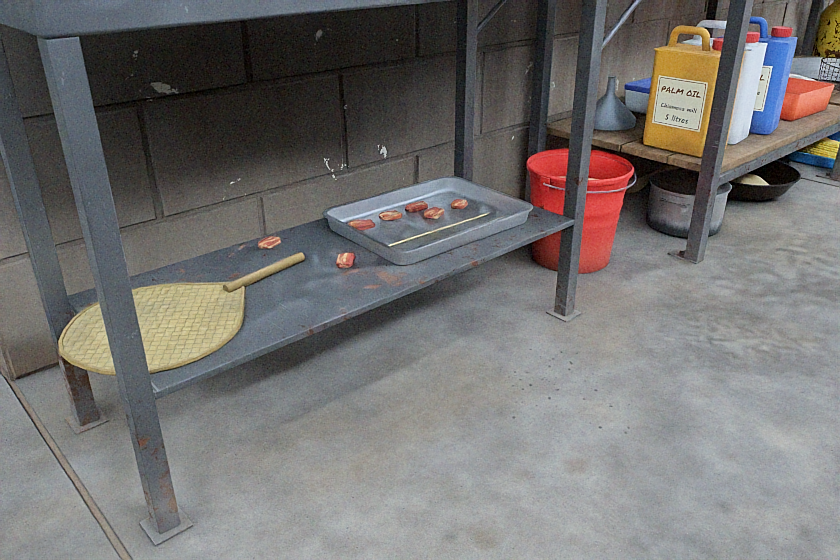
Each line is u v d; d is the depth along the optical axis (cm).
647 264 177.9
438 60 177.6
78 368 116.7
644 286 167.2
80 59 72.1
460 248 130.7
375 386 131.5
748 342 144.9
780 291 164.8
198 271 122.4
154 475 95.2
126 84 128.7
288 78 151.2
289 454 114.8
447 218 143.1
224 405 126.4
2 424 121.8
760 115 194.3
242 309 108.9
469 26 149.8
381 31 163.0
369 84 165.7
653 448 115.9
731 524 101.3
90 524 101.5
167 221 143.5
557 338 146.5
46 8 68.2
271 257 127.4
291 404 126.7
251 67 144.4
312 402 127.2
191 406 126.2
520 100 203.5
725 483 108.6
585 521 101.8
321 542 98.5
